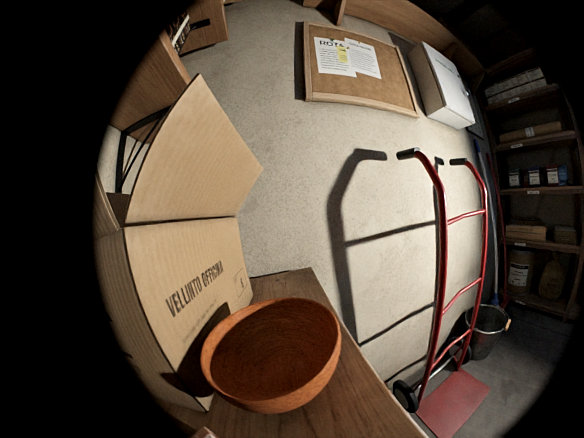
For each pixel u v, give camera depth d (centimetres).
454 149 72.0
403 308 61.3
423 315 67.2
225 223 20.4
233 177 17.5
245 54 33.3
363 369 11.5
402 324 62.0
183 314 7.9
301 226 45.1
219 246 17.6
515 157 97.8
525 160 87.7
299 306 15.7
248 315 13.9
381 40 50.3
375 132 52.7
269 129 40.0
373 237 53.9
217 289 14.8
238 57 32.5
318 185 46.4
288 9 35.2
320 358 11.6
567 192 38.4
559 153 49.7
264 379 9.6
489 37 64.1
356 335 53.5
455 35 51.6
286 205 43.3
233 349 10.5
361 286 53.1
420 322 66.8
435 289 69.0
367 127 51.5
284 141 42.0
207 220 15.2
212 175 12.6
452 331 82.5
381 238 55.1
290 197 43.6
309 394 6.1
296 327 15.1
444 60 53.2
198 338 8.6
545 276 61.0
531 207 89.7
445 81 51.5
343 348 14.5
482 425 22.2
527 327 56.9
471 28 65.1
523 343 48.7
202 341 9.0
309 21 37.6
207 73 29.1
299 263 45.2
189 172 8.9
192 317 8.9
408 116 58.6
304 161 44.5
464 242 77.8
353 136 49.7
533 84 39.9
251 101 37.0
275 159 41.4
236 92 34.7
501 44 57.2
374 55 49.8
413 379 67.2
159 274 6.3
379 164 53.7
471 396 40.5
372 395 8.7
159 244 6.8
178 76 12.3
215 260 15.9
